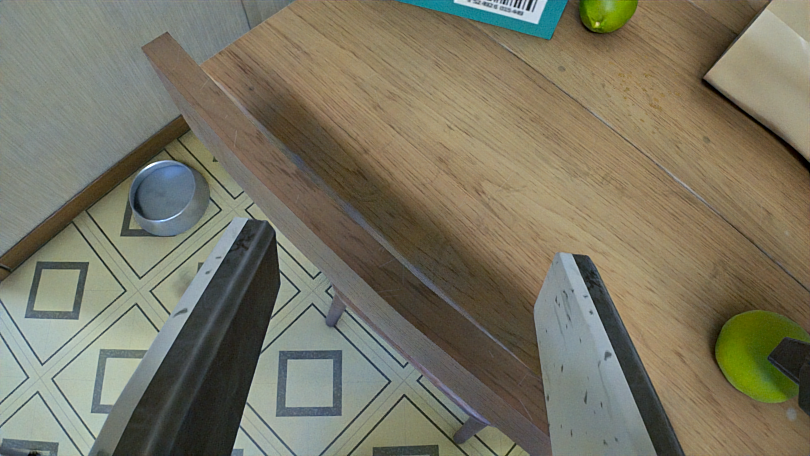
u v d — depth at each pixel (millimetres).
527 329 361
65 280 1071
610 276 383
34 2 731
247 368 88
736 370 322
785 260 401
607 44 482
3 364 983
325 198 227
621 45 483
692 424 341
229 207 1177
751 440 339
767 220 416
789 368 266
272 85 430
